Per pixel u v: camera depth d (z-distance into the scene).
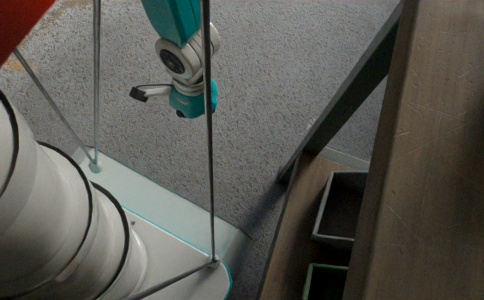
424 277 0.256
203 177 1.094
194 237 0.900
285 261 0.806
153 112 1.141
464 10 0.350
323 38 1.335
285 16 1.343
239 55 1.258
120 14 1.243
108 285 0.499
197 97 0.616
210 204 0.495
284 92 1.234
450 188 0.283
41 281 0.328
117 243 0.495
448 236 0.269
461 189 0.284
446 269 0.260
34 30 1.176
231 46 1.265
